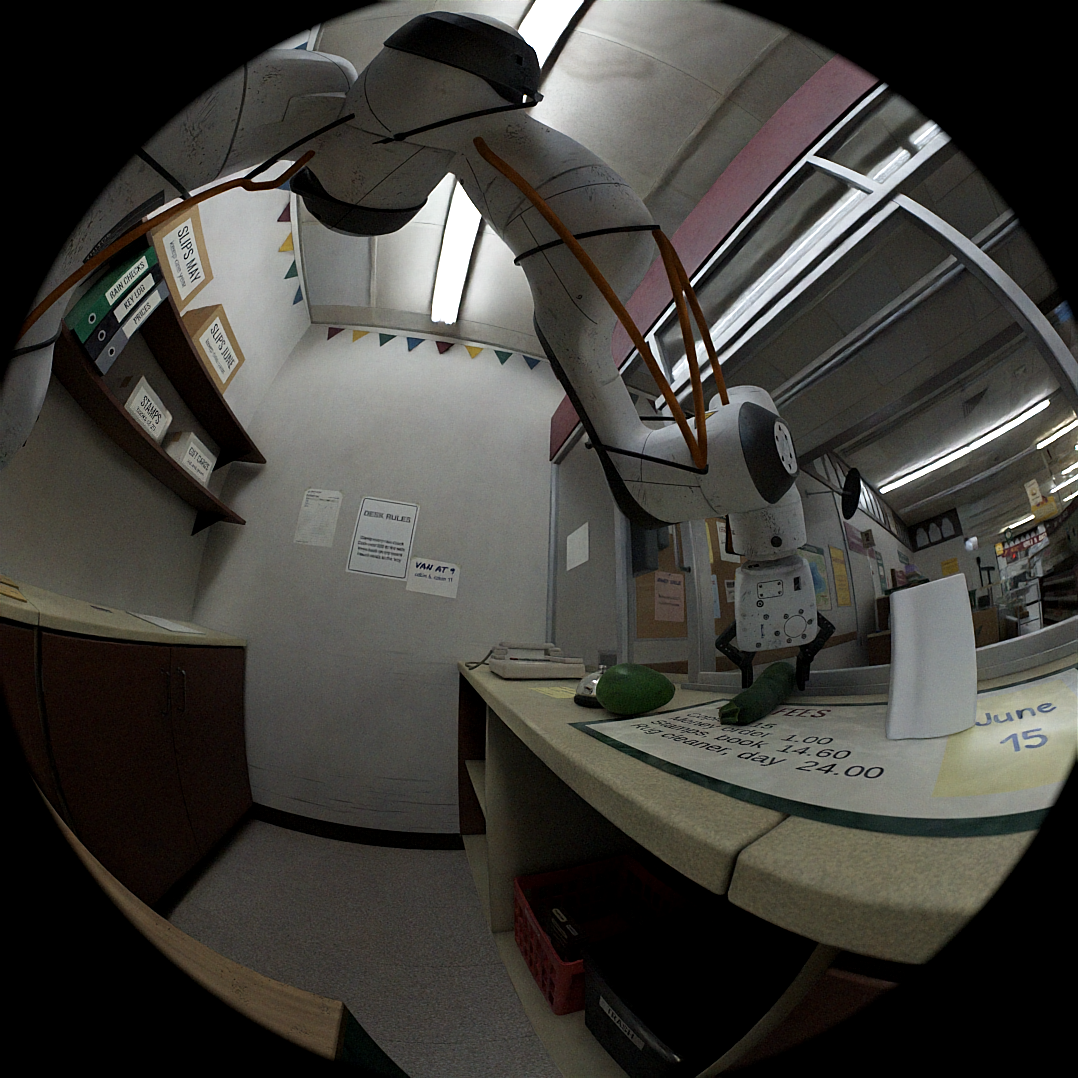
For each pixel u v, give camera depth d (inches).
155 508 23.26
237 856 14.84
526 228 5.94
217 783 19.57
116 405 9.05
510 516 61.07
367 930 13.80
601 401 10.49
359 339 60.45
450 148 3.77
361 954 9.41
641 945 9.42
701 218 22.68
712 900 14.50
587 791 7.48
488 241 45.17
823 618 11.14
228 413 30.40
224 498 41.02
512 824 22.81
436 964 11.41
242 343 34.45
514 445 66.05
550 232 5.83
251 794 26.88
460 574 54.63
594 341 9.22
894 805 2.01
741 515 11.80
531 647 36.79
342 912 15.28
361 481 52.66
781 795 4.20
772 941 6.70
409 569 51.70
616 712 14.18
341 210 4.51
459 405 64.38
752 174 13.61
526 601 57.33
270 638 39.24
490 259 49.39
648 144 23.19
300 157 2.30
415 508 55.03
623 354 40.20
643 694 13.66
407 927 16.65
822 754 5.42
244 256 22.62
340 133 2.08
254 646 37.57
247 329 34.06
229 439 36.20
